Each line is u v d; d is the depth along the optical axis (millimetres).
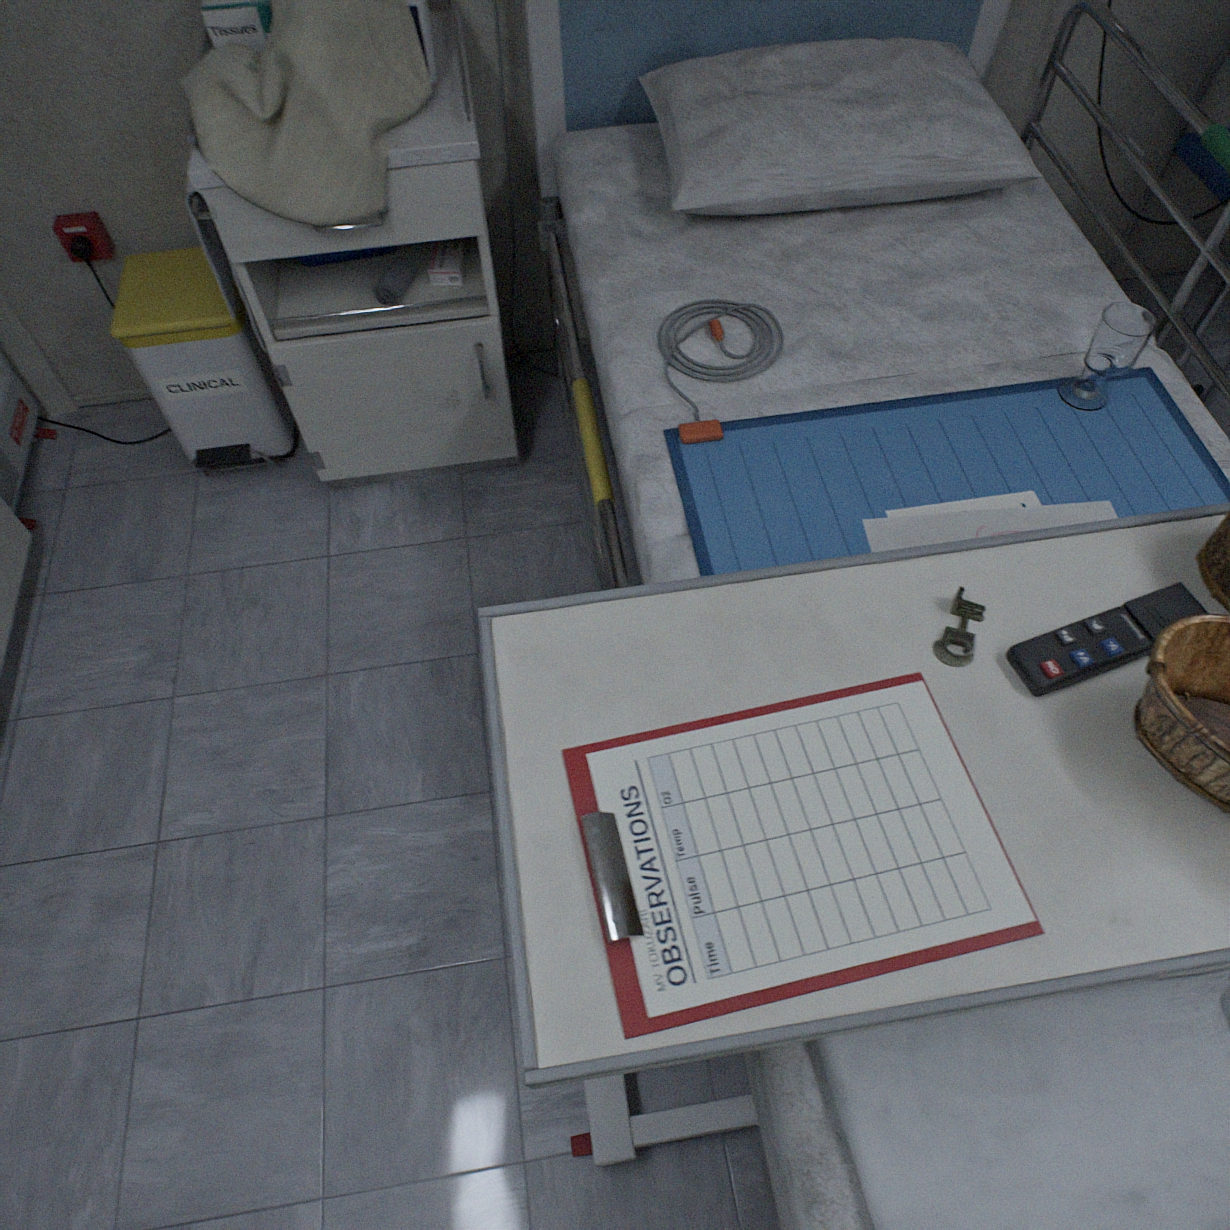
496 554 2080
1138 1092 880
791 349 1464
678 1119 1387
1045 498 1285
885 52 1676
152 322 1865
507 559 2071
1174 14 1977
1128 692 818
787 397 1406
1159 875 730
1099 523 910
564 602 872
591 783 778
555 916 722
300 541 2110
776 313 1511
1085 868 734
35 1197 1428
